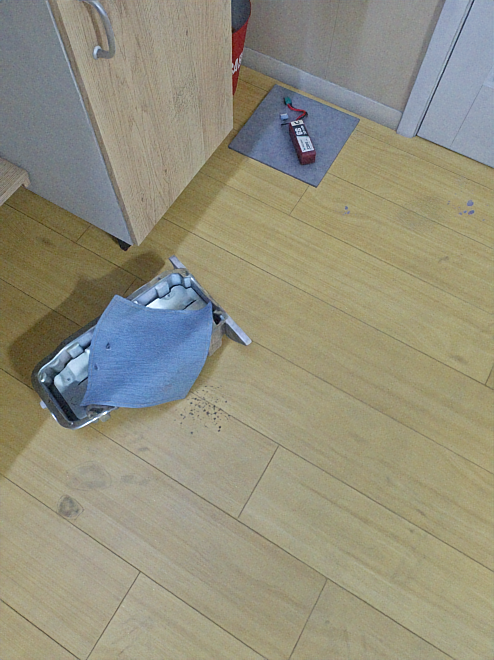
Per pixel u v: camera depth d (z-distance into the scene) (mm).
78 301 1330
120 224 1225
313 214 1442
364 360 1268
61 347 1151
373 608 1051
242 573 1076
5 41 853
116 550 1093
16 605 1051
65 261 1377
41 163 1180
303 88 1620
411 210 1449
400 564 1084
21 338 1287
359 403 1224
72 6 739
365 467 1164
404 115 1496
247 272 1366
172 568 1079
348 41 1415
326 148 1526
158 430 1196
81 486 1145
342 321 1310
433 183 1487
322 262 1379
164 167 1206
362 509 1128
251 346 1281
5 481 1149
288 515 1122
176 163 1249
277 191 1474
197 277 1359
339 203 1457
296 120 1538
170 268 1370
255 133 1548
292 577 1074
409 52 1348
